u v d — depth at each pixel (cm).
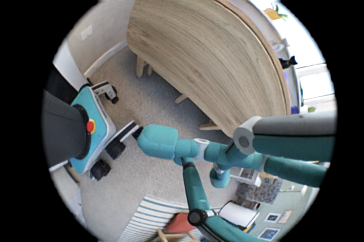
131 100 58.0
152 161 61.3
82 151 11.5
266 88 16.8
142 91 62.8
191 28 13.8
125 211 35.7
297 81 20.6
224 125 43.8
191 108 83.4
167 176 65.2
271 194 54.9
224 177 7.3
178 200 65.6
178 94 78.3
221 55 17.5
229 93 26.7
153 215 48.8
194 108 85.1
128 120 56.0
